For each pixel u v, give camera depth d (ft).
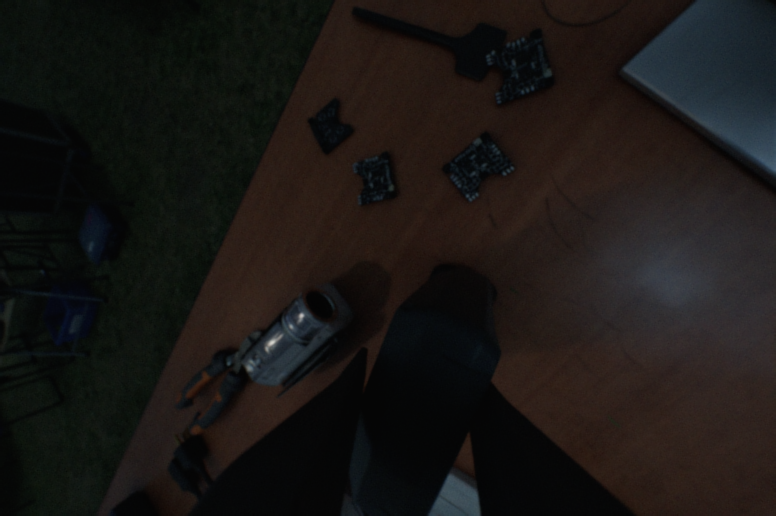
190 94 4.883
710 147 0.559
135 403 6.058
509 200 0.715
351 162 0.900
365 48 0.860
